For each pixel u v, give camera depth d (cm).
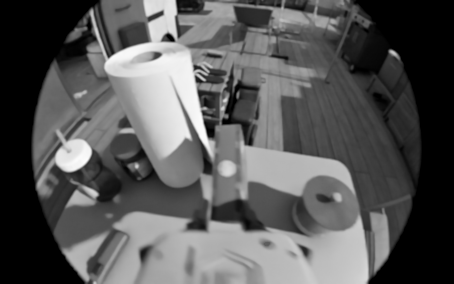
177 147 29.3
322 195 29.7
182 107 24.6
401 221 99.3
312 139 148.3
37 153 113.7
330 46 324.4
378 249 52.6
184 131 27.8
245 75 128.5
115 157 33.1
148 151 30.2
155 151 29.2
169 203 37.4
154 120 23.6
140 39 194.3
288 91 197.4
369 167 130.2
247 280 8.1
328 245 32.3
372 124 166.4
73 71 229.3
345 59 282.7
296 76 223.3
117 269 28.2
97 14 142.8
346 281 27.6
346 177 43.0
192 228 14.3
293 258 9.5
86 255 29.0
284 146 141.9
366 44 209.6
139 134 26.9
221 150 22.8
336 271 29.0
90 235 31.6
